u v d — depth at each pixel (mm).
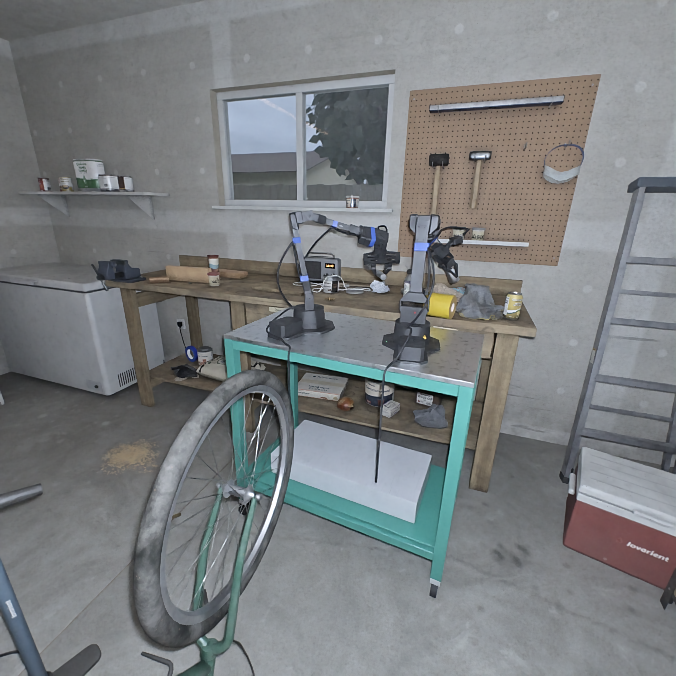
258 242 2500
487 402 1661
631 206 1663
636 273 1808
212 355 2685
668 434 1768
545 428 2207
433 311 1542
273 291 1979
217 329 2873
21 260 2978
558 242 1863
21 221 2941
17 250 2943
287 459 1247
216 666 1102
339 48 1957
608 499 1369
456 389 1036
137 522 1599
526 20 1657
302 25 1985
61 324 2504
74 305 2393
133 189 2662
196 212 2601
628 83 1603
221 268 2648
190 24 2197
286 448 1230
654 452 2035
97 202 2898
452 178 1942
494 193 1895
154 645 1151
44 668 1010
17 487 1782
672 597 1257
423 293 1230
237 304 1983
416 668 1107
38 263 3099
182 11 2190
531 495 1800
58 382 2736
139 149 2604
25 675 1072
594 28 1587
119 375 2632
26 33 2583
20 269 2751
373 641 1175
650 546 1333
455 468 1112
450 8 1739
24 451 2043
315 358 1213
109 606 1261
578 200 1798
